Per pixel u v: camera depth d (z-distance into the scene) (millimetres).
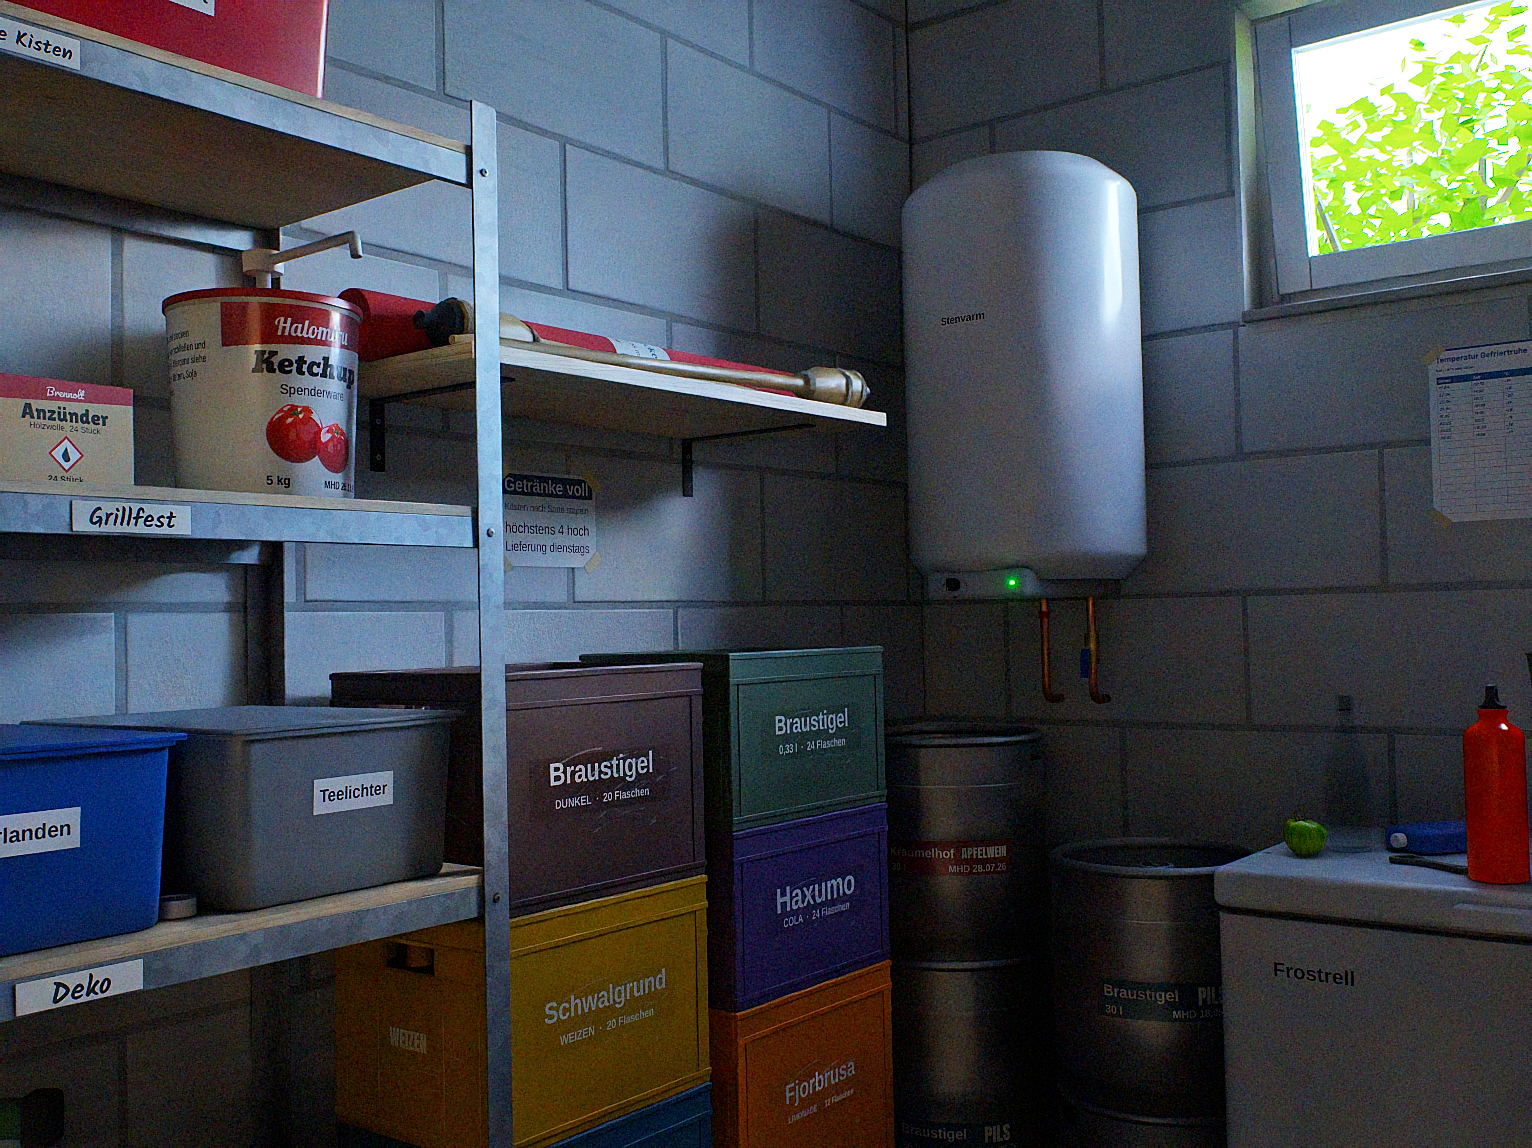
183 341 1505
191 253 1849
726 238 2693
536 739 1816
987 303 2590
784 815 2204
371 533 1504
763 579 2743
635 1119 1925
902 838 2678
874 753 2399
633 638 2458
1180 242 2826
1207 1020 2389
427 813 1589
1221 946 2123
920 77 3194
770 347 2786
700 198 2638
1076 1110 2501
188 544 1807
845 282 2991
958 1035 2635
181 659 1817
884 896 2406
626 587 2448
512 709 1785
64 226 1722
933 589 2668
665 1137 1971
